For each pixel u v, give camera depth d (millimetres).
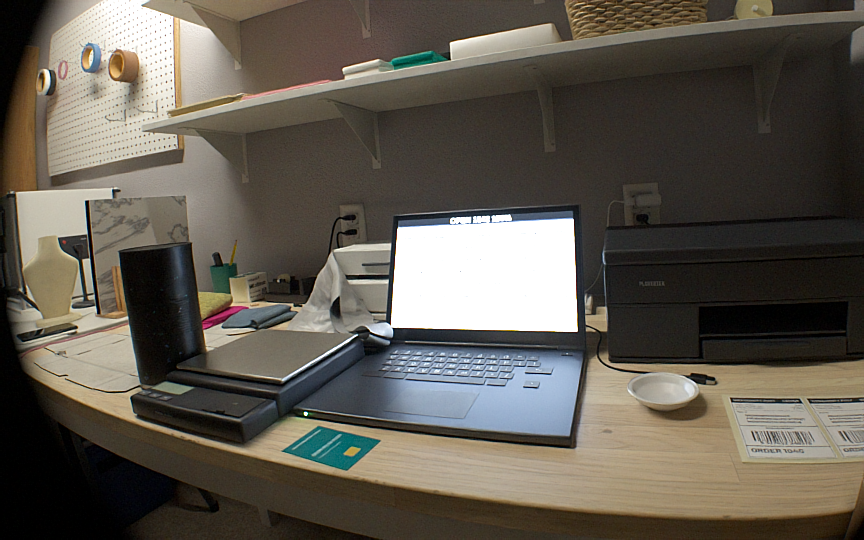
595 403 463
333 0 1062
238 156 1156
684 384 457
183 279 570
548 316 615
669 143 866
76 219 1177
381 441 417
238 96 939
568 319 606
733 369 506
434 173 1016
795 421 373
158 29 1225
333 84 804
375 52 1038
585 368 557
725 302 520
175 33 1215
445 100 972
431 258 691
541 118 936
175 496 1286
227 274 1109
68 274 929
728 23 608
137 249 592
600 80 887
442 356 604
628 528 293
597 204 915
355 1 992
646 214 875
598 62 750
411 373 555
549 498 319
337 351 586
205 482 472
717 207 848
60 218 1126
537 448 389
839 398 397
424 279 686
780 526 262
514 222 665
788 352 496
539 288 629
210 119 937
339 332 664
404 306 684
